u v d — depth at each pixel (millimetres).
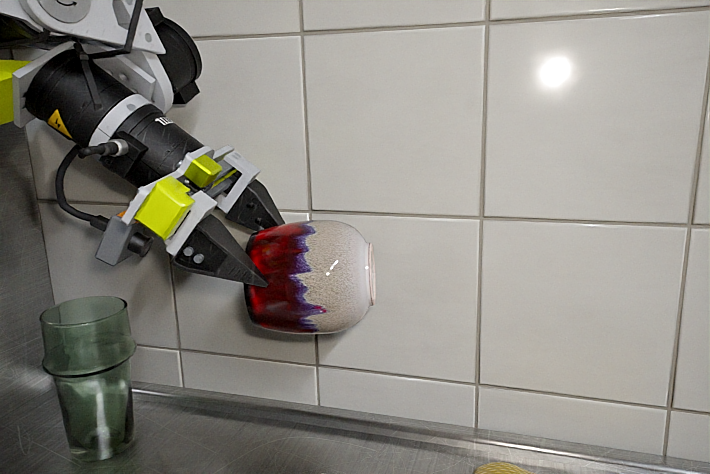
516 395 508
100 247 420
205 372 600
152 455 509
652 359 467
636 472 468
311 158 509
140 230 444
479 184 473
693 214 434
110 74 432
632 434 486
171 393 592
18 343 587
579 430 499
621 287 460
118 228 417
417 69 465
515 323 492
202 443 524
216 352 589
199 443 524
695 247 438
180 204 345
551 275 474
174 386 605
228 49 507
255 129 518
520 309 488
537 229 468
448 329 511
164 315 597
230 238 387
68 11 352
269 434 534
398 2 457
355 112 488
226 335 581
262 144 520
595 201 450
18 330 587
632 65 421
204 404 579
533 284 480
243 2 493
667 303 454
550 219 465
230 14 499
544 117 447
